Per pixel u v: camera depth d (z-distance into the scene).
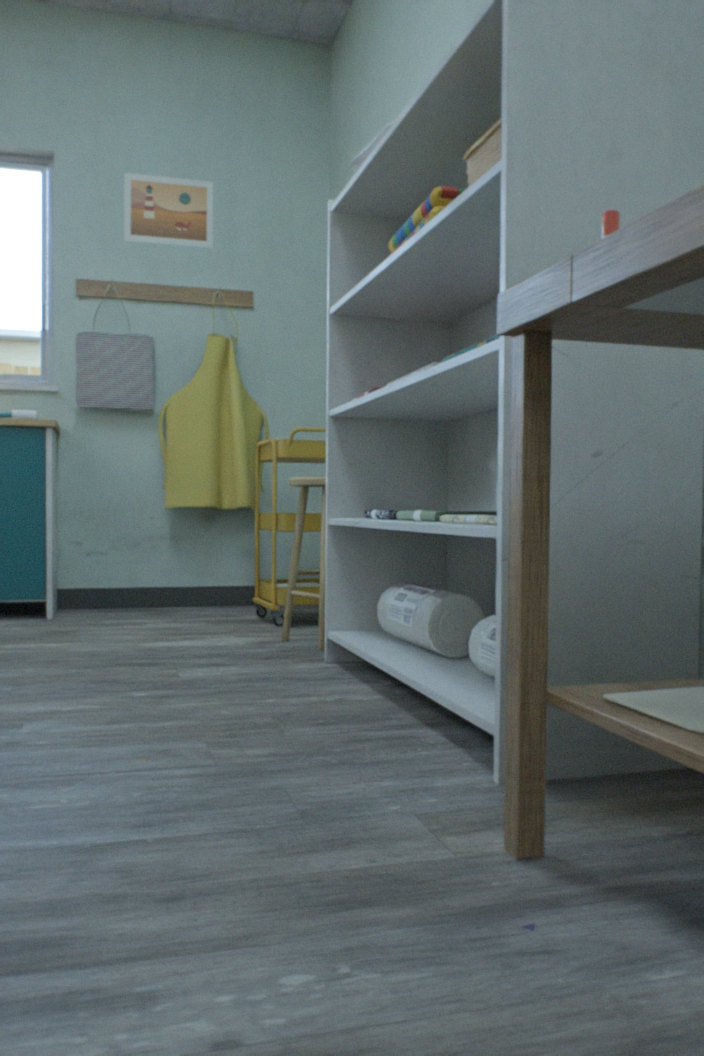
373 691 2.378
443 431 2.891
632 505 1.635
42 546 3.799
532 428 1.222
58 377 4.146
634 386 1.628
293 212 4.419
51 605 3.819
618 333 1.231
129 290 4.202
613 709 1.122
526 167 1.555
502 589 1.570
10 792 1.513
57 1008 0.862
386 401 2.377
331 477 2.795
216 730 1.949
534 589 1.231
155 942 0.996
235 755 1.754
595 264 1.004
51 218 4.198
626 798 1.509
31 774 1.616
